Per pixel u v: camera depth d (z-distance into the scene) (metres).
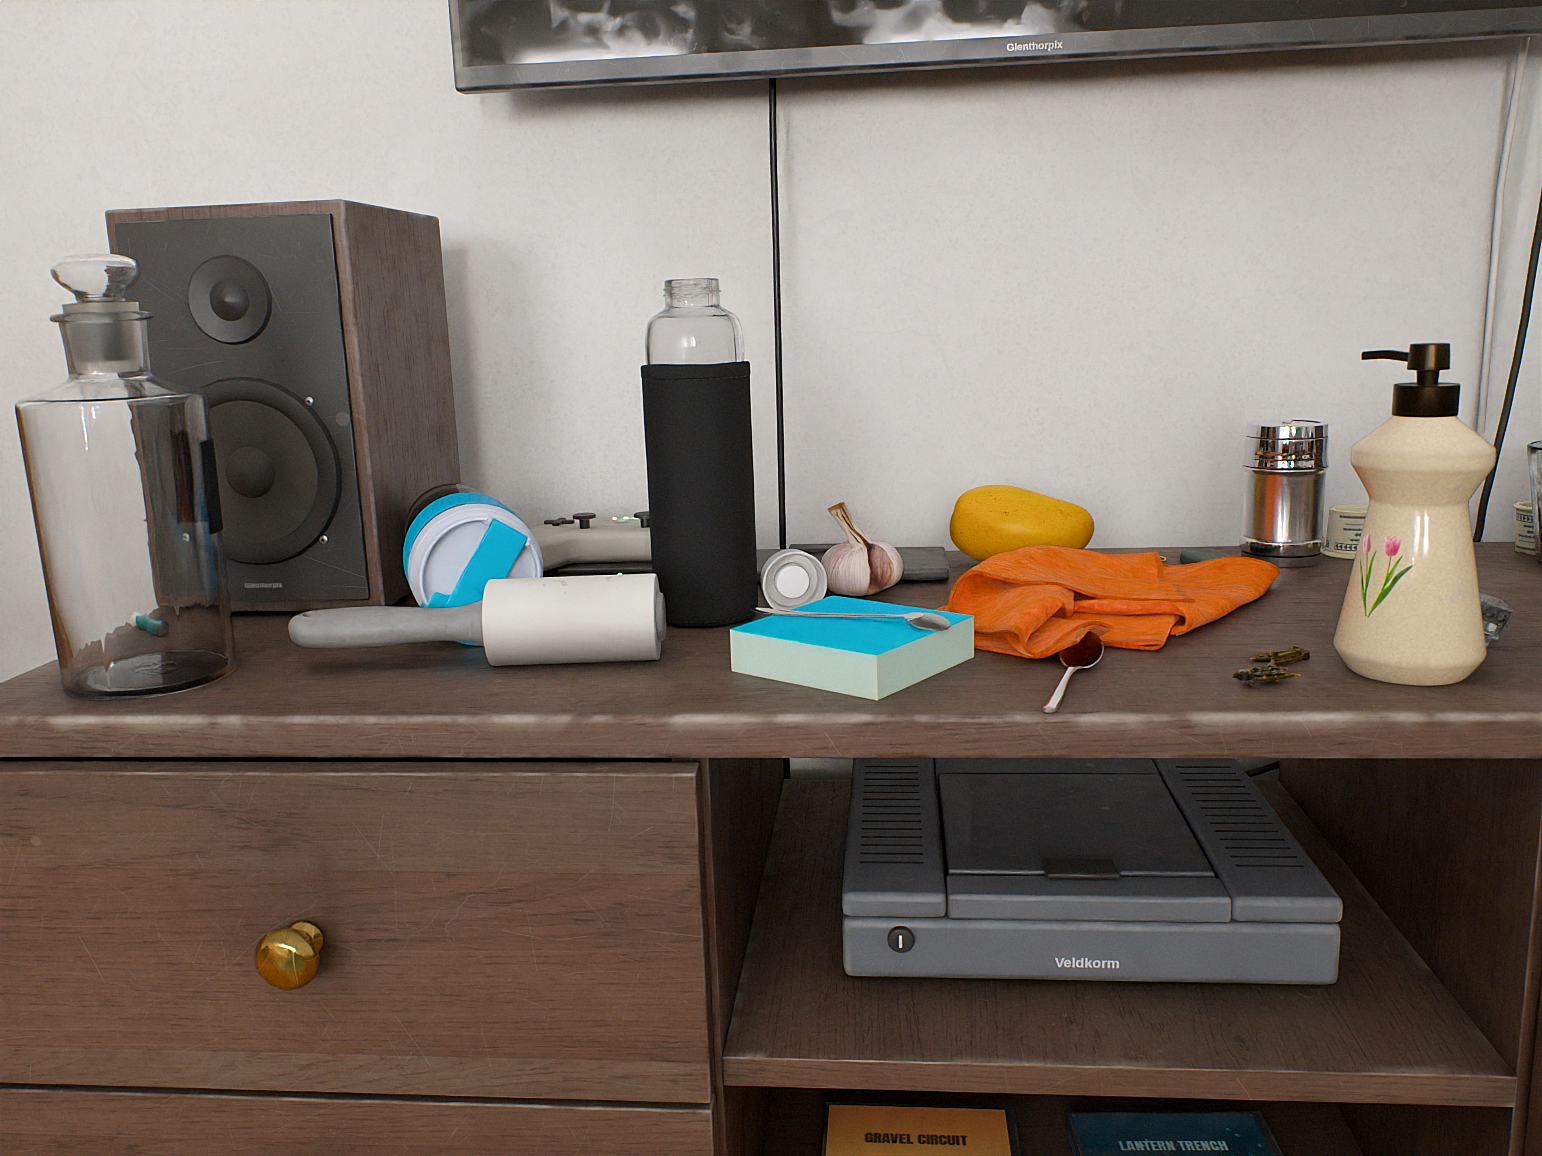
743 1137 0.803
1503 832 0.680
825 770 1.203
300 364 0.868
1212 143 1.056
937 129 1.074
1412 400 0.654
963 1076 0.699
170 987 0.708
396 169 1.125
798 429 1.139
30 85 1.141
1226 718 0.633
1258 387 1.093
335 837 0.679
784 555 0.852
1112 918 0.751
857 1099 0.976
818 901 0.891
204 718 0.688
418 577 0.800
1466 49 1.023
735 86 1.083
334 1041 0.705
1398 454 0.646
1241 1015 0.733
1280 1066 0.684
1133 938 0.752
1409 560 0.657
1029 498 0.973
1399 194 1.050
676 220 1.111
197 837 0.687
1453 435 0.644
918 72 1.067
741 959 0.806
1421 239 1.055
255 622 0.900
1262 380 1.091
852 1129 0.918
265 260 0.856
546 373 1.150
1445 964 0.755
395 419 0.929
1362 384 1.084
